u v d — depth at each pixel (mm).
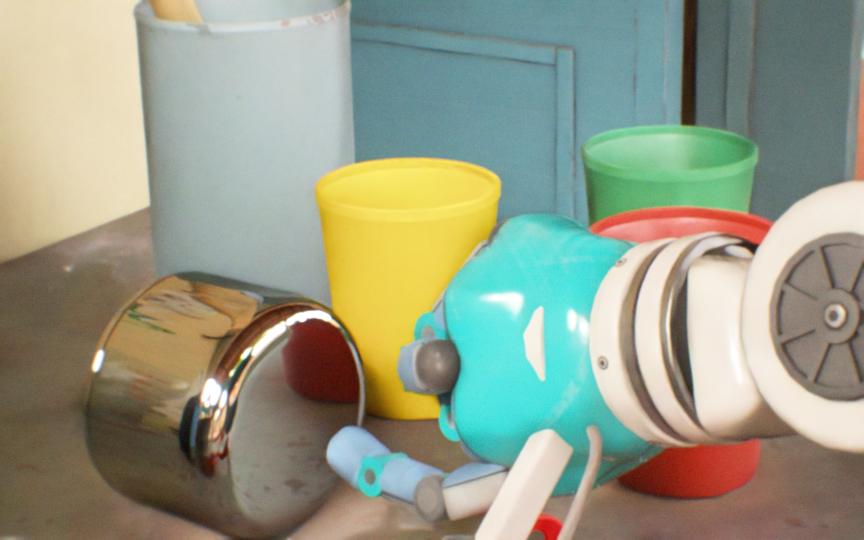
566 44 2174
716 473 700
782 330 464
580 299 525
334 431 683
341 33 870
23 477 732
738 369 480
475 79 2262
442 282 751
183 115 856
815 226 460
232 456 640
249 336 641
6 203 983
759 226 716
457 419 542
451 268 750
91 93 1024
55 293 932
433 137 2325
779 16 2065
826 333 452
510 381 531
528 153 2250
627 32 2123
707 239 518
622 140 845
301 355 659
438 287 751
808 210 462
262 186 862
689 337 492
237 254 872
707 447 694
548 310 527
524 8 2192
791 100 2088
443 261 747
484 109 2268
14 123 978
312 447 674
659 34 2098
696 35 2263
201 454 634
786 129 2102
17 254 996
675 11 2099
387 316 755
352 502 706
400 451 749
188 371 638
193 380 636
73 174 1022
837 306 450
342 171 791
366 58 2348
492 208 760
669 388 501
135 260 978
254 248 872
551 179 2243
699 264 494
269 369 646
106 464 667
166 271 896
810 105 2078
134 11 868
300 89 855
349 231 746
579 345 522
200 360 638
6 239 987
